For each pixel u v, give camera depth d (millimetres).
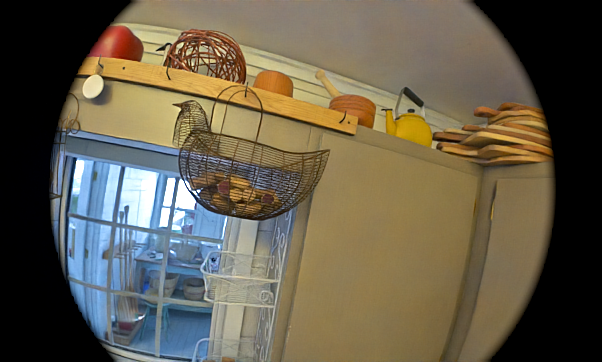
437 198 628
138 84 442
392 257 590
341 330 555
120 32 467
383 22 553
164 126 460
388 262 587
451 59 627
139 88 443
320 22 601
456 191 649
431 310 634
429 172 619
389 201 585
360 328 569
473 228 699
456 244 654
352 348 565
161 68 438
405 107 959
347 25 593
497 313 544
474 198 672
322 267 538
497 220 615
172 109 463
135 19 637
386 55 690
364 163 564
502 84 658
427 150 640
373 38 625
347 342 560
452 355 659
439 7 453
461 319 672
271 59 801
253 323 810
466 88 753
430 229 623
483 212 683
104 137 677
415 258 611
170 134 464
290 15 591
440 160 654
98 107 420
